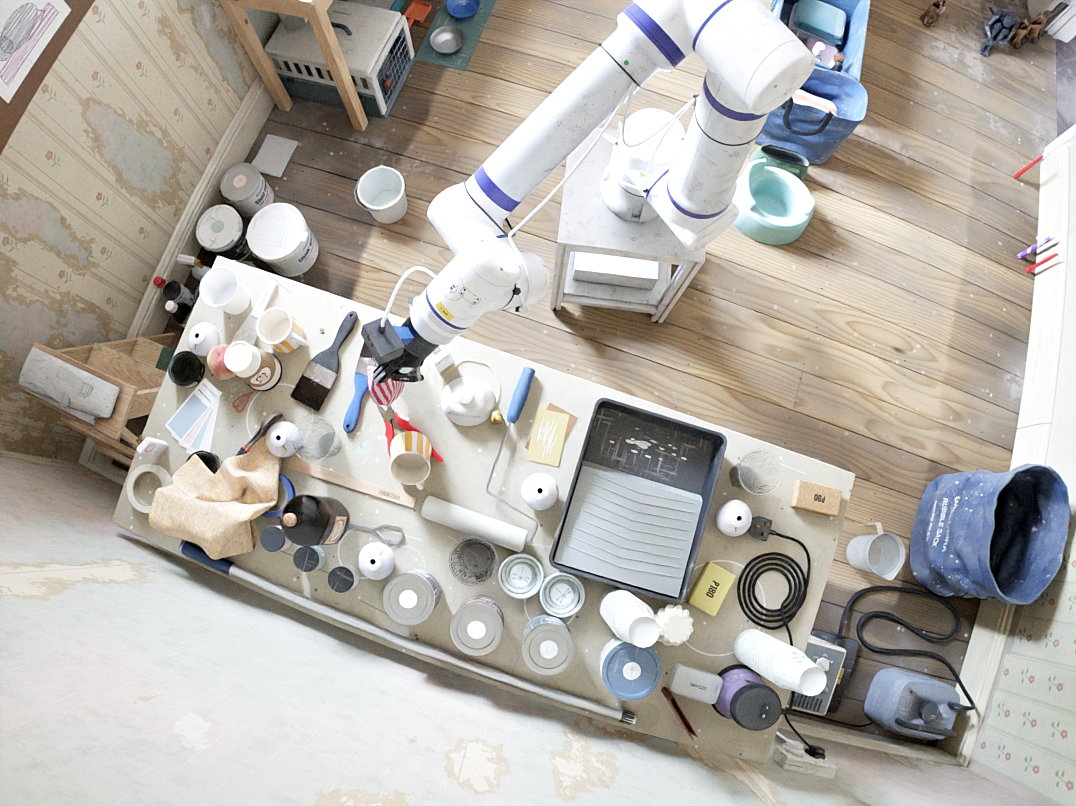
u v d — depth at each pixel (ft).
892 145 8.200
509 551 4.598
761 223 7.512
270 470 4.599
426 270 3.591
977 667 6.569
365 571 4.388
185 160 6.916
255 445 4.649
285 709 2.919
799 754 4.761
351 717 3.156
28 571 3.018
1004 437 7.419
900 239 7.919
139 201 6.390
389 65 7.647
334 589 4.334
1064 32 8.601
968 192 8.091
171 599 3.787
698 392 7.495
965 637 6.929
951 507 6.680
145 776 1.815
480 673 4.354
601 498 4.556
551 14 8.516
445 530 4.621
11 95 4.212
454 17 8.373
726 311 7.689
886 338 7.652
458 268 3.407
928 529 6.812
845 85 7.324
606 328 7.631
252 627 3.967
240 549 4.453
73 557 3.627
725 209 4.716
